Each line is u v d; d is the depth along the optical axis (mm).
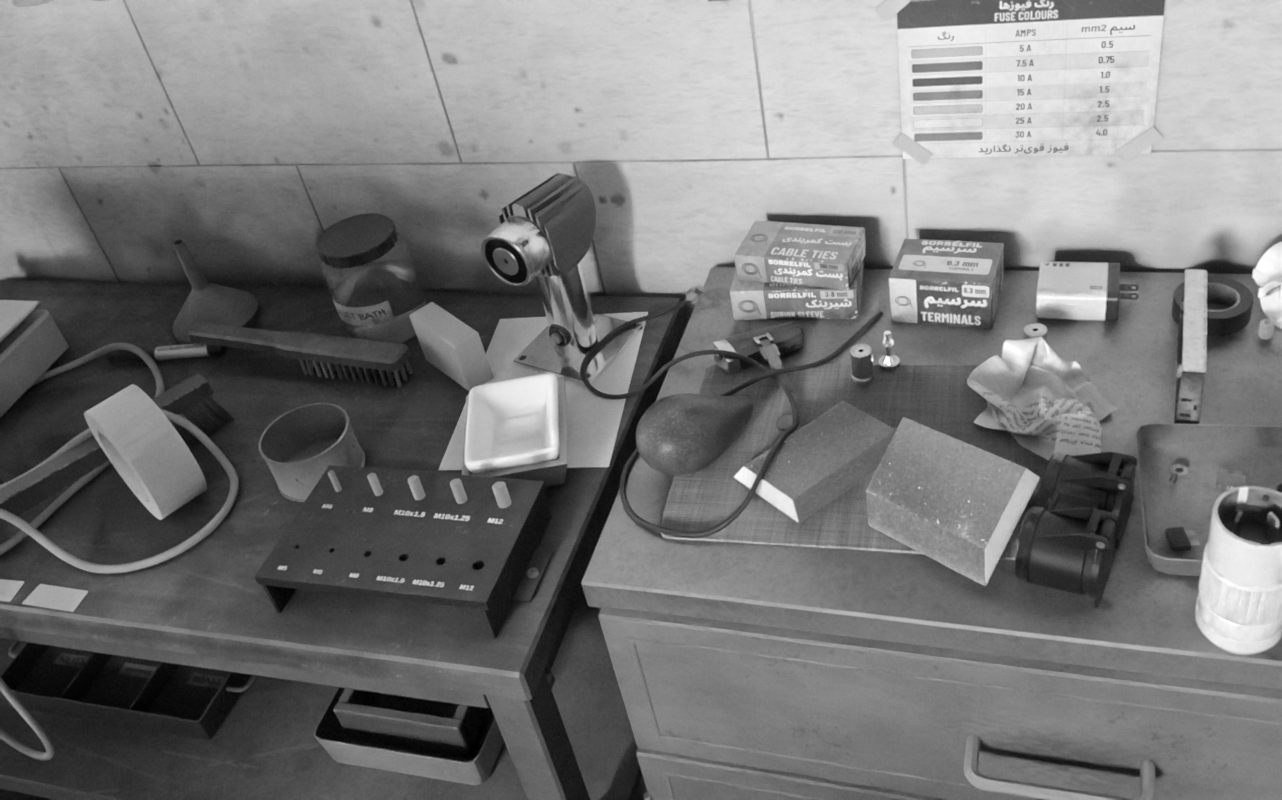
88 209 1502
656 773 1089
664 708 1022
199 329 1359
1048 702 873
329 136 1318
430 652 988
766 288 1157
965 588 888
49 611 1110
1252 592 762
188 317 1399
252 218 1432
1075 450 948
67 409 1354
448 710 1392
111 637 1103
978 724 912
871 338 1127
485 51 1193
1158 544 886
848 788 1017
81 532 1186
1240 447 939
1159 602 849
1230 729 836
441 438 1194
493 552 995
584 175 1254
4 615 1136
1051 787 880
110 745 1449
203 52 1294
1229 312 1036
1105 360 1046
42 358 1390
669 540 977
